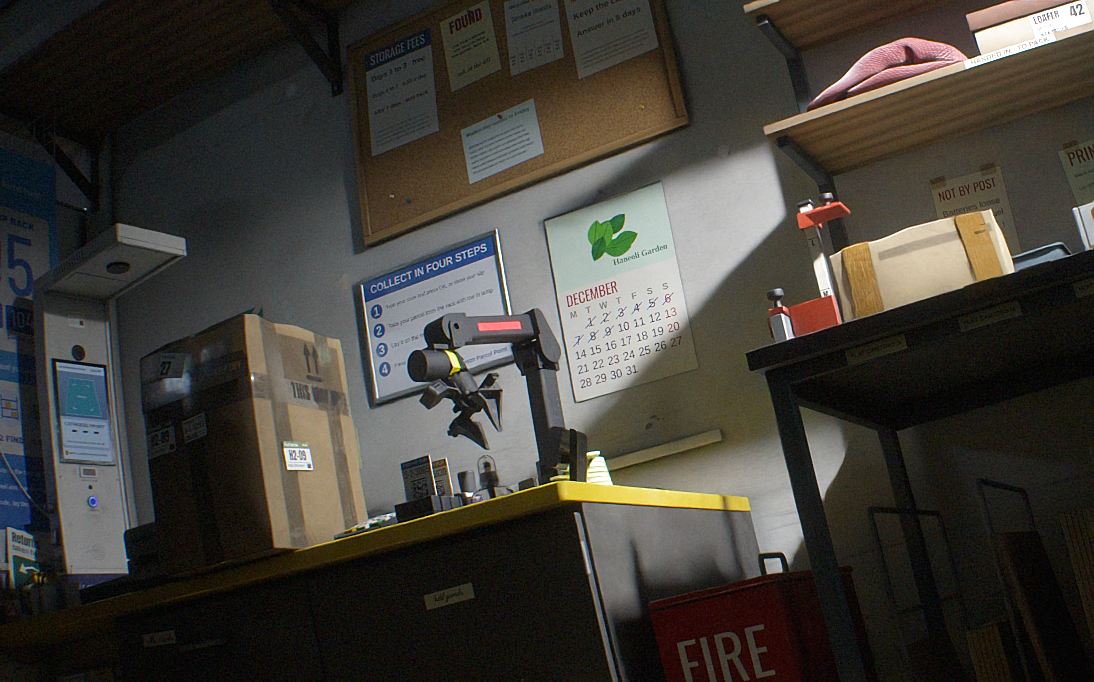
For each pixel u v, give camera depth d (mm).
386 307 2868
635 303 2702
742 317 2636
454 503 1906
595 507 1854
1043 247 2232
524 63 2877
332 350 2147
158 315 3088
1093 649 2338
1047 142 2535
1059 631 1932
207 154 3135
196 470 1875
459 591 1823
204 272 3063
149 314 3099
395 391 2822
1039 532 2405
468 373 2280
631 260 2722
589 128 2799
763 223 2661
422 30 2982
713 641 1756
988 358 2178
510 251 2810
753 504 2560
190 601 2007
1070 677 1838
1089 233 2117
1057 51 2225
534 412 2474
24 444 2479
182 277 3084
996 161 2556
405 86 2962
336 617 1874
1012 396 2385
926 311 1741
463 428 2248
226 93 3155
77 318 2607
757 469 2571
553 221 2790
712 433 2592
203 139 3150
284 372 1977
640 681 1808
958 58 2249
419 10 3011
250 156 3085
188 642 1951
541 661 1770
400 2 3034
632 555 1928
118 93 3046
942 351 2010
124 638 1995
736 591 1815
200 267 3070
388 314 2863
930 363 2088
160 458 1906
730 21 2768
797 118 2279
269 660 1898
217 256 3059
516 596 1798
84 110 3060
